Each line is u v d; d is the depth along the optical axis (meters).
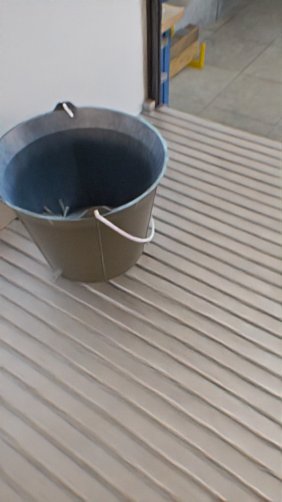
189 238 0.924
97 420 0.673
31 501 0.620
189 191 1.027
